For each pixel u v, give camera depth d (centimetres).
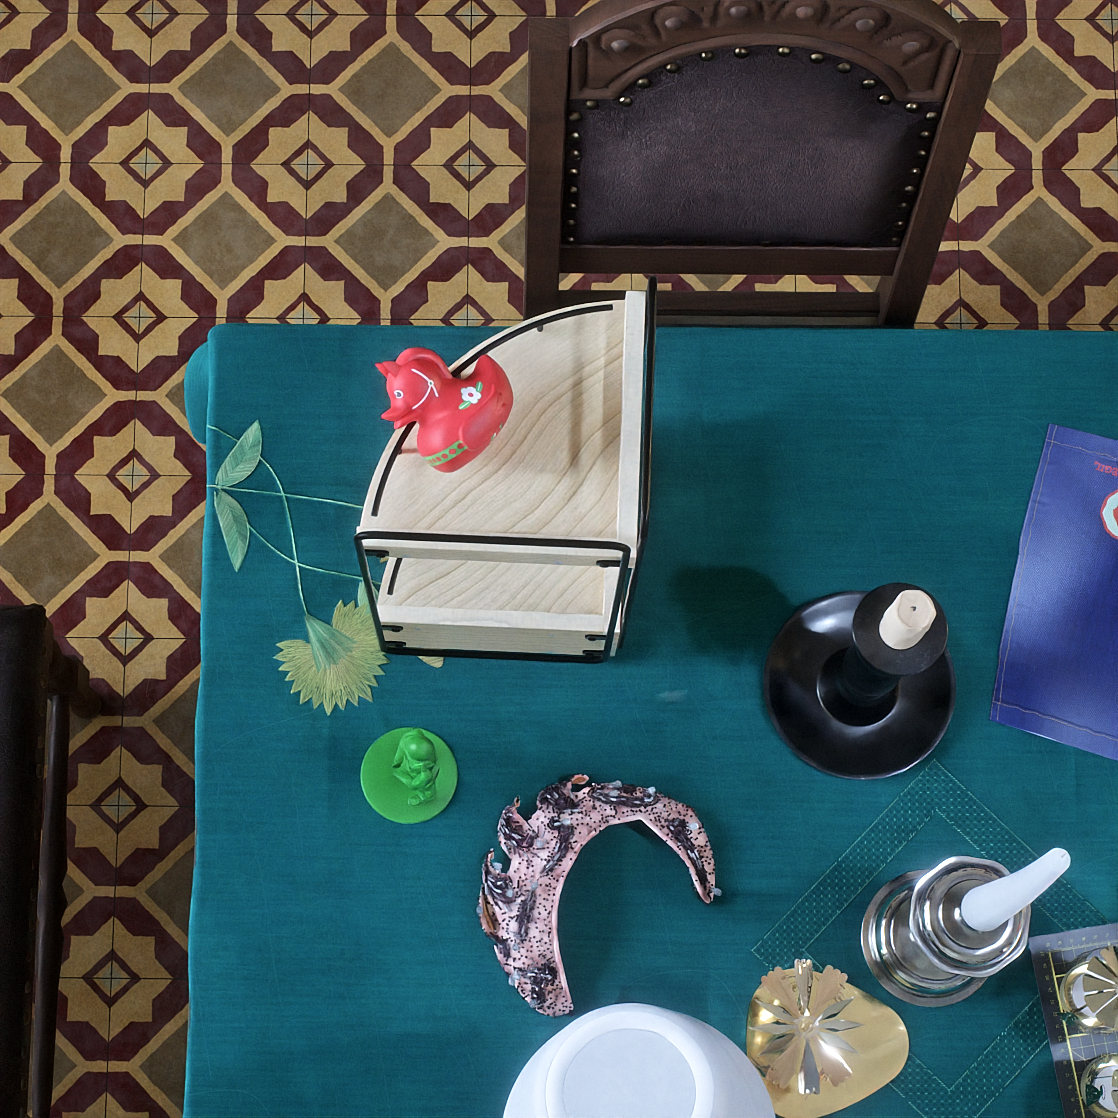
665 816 207.3
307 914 208.5
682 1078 170.3
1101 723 211.1
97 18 307.0
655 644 213.2
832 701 210.5
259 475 216.7
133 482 294.3
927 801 210.1
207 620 213.9
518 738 211.6
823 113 214.5
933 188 227.4
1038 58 304.7
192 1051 206.1
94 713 285.9
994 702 211.6
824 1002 187.1
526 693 212.4
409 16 306.7
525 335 183.4
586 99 215.8
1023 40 305.2
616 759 211.1
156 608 291.0
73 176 302.7
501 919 206.5
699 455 216.7
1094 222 300.1
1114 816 209.7
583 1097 170.4
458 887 208.9
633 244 238.4
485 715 212.0
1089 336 218.6
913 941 203.6
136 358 297.6
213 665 213.1
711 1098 169.3
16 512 293.7
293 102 304.5
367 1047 206.2
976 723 211.5
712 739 211.4
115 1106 278.9
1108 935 207.3
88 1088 279.3
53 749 268.7
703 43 207.5
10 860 239.0
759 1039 205.8
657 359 218.6
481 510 180.6
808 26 204.8
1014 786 210.3
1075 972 206.6
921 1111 204.6
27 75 305.5
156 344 298.0
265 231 300.9
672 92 212.9
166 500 293.8
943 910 187.5
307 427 217.7
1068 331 218.8
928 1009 206.4
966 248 299.5
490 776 210.9
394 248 300.3
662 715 211.9
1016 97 303.7
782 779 210.6
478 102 304.2
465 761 211.2
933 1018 206.2
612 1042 172.1
